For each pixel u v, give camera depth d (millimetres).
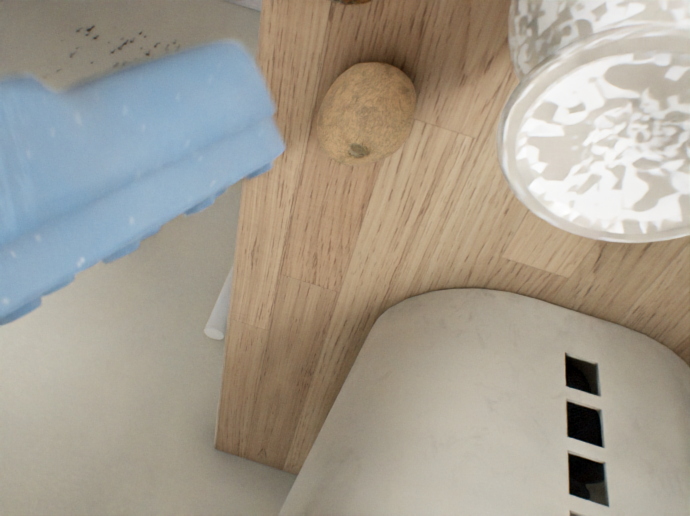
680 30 169
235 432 711
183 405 784
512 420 373
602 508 347
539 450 364
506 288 448
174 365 810
